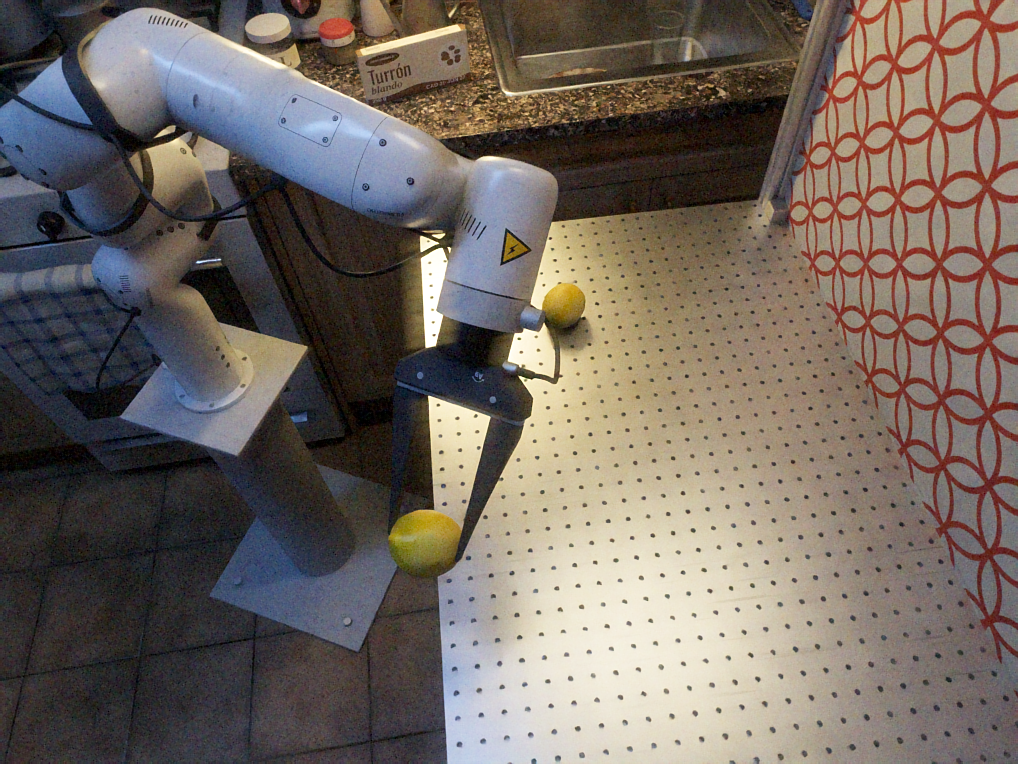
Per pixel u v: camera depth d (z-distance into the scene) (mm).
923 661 794
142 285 919
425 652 1579
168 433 1120
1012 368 721
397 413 635
